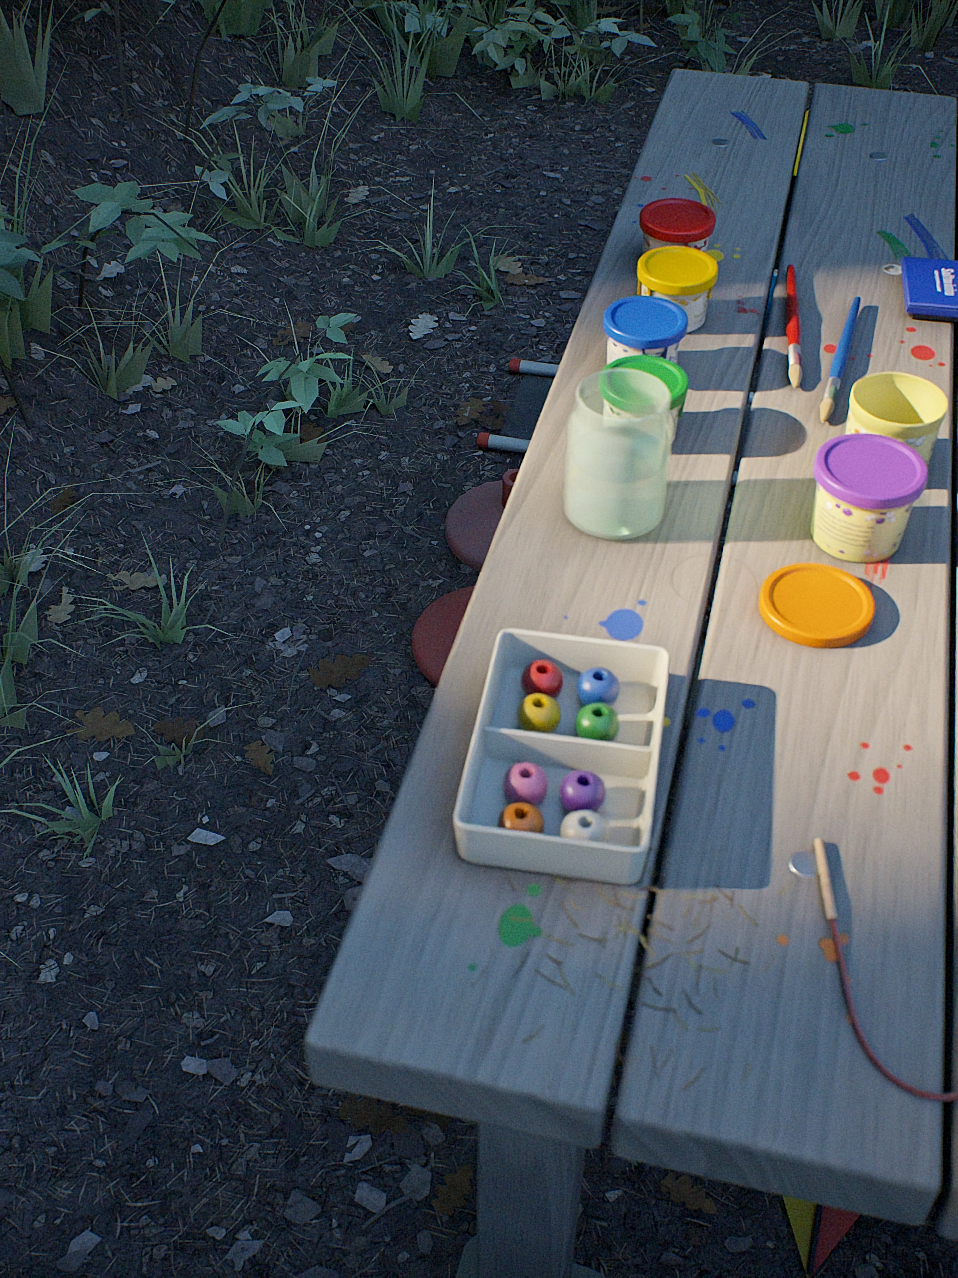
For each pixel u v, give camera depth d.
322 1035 0.670
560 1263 1.074
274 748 1.787
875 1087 0.652
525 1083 0.653
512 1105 0.660
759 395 1.060
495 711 0.813
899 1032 0.673
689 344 1.110
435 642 1.881
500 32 3.051
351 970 0.696
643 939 0.767
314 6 3.167
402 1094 0.679
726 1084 0.653
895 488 0.885
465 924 0.716
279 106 2.354
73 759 1.772
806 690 0.837
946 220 1.260
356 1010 0.680
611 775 0.782
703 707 0.826
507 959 0.701
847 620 0.870
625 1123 0.644
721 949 0.706
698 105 1.434
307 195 2.649
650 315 1.055
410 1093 0.676
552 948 0.706
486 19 3.302
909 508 0.900
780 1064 0.661
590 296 1.162
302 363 2.179
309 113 2.845
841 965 0.696
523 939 0.709
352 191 2.847
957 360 1.111
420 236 2.556
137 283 2.230
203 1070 1.464
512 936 0.710
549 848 0.718
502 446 2.237
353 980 0.692
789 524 0.949
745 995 0.687
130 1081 1.453
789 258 1.209
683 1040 0.669
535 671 0.813
